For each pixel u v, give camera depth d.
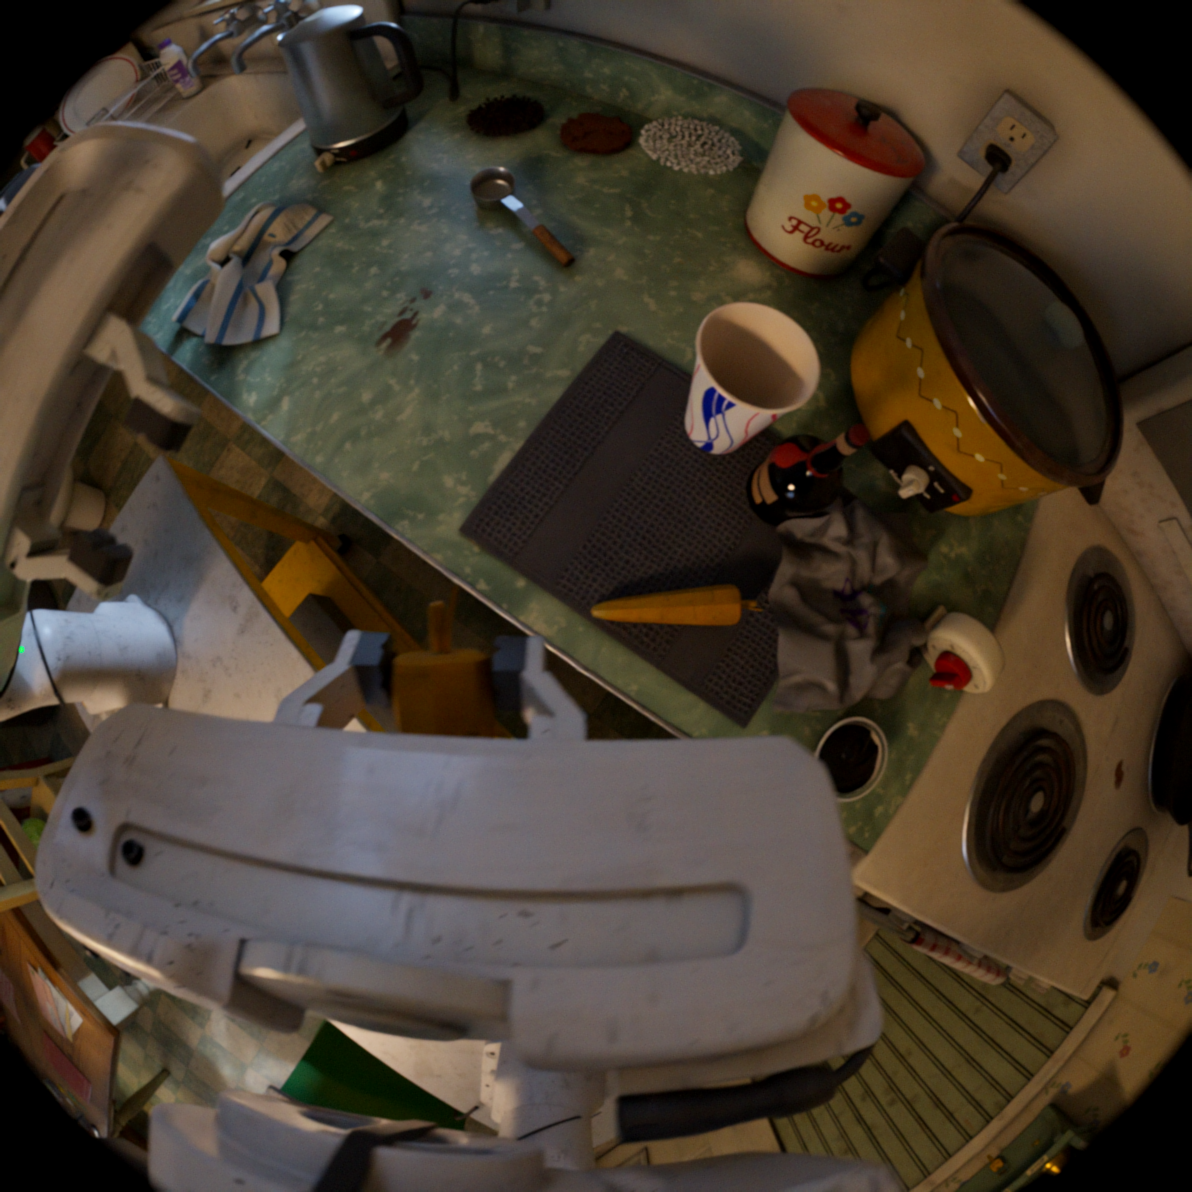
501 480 0.453
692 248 0.480
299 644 0.613
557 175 0.485
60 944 0.625
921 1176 0.415
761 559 0.455
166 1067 1.147
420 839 0.098
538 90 0.499
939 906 0.443
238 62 0.362
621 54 0.404
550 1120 0.391
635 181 0.487
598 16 0.361
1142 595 0.480
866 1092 0.747
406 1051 0.549
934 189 0.378
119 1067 1.106
